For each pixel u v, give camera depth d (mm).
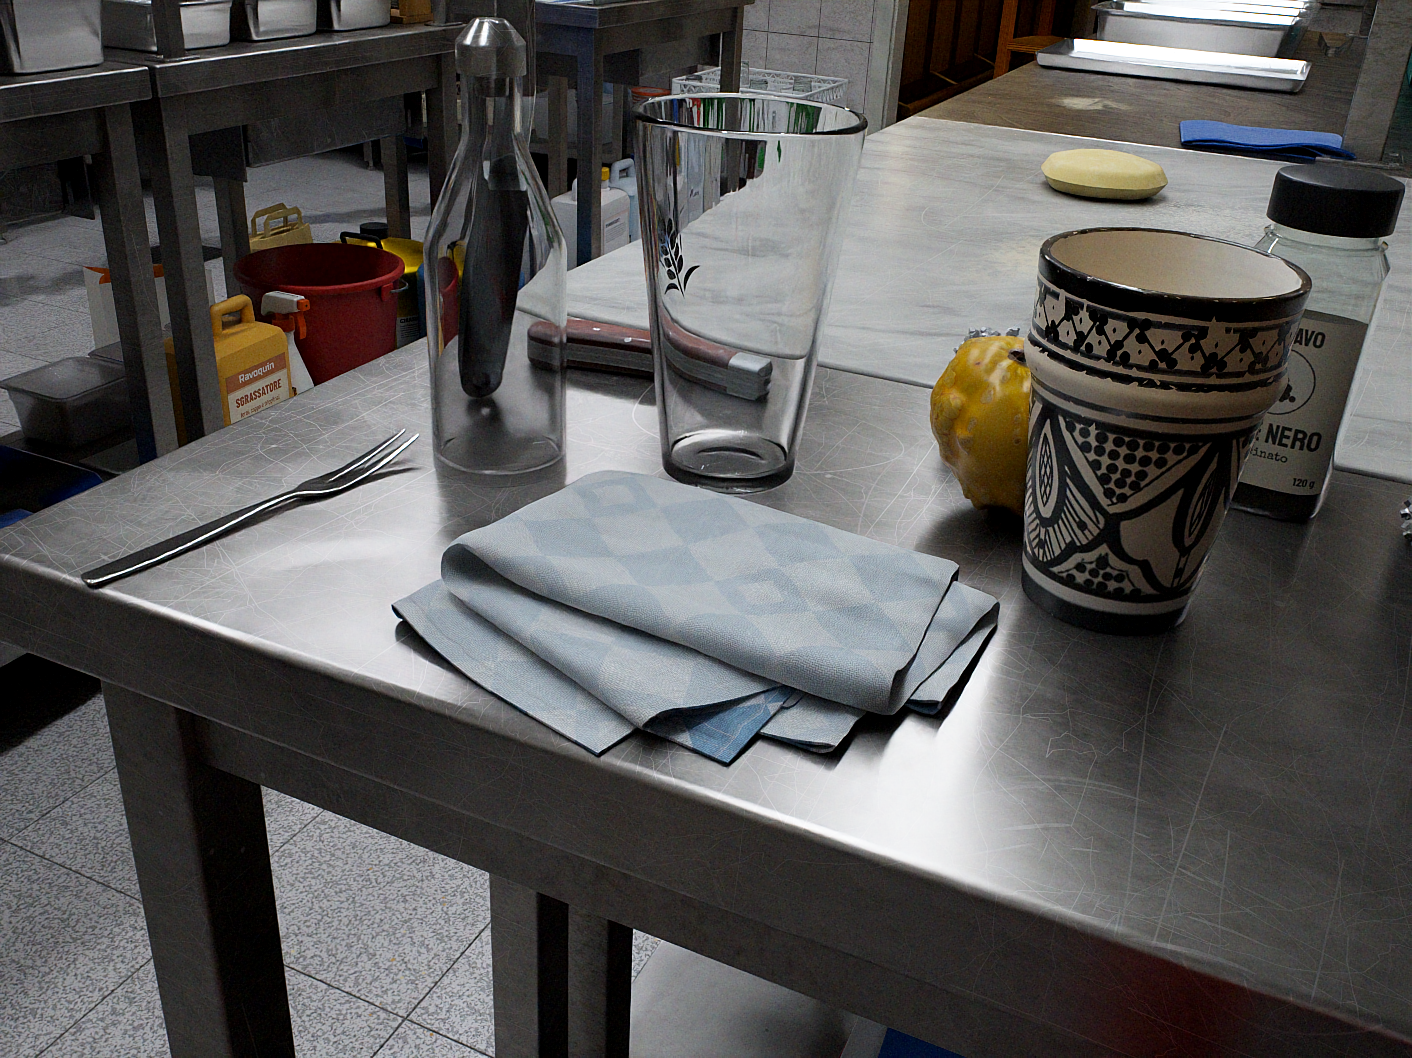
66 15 1555
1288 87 1729
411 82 2165
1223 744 396
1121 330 397
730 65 3293
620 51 2770
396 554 476
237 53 1783
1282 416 521
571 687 401
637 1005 1135
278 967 603
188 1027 589
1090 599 446
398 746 407
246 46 1848
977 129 1360
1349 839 358
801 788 366
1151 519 425
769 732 385
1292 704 417
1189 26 2003
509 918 872
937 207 1026
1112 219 1020
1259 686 426
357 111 2126
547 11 2640
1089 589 444
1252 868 346
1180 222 1022
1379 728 408
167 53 1685
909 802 363
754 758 378
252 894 572
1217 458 415
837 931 360
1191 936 322
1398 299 854
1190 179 1179
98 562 460
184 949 565
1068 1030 339
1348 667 439
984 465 488
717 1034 1112
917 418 622
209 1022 580
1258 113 1563
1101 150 1123
